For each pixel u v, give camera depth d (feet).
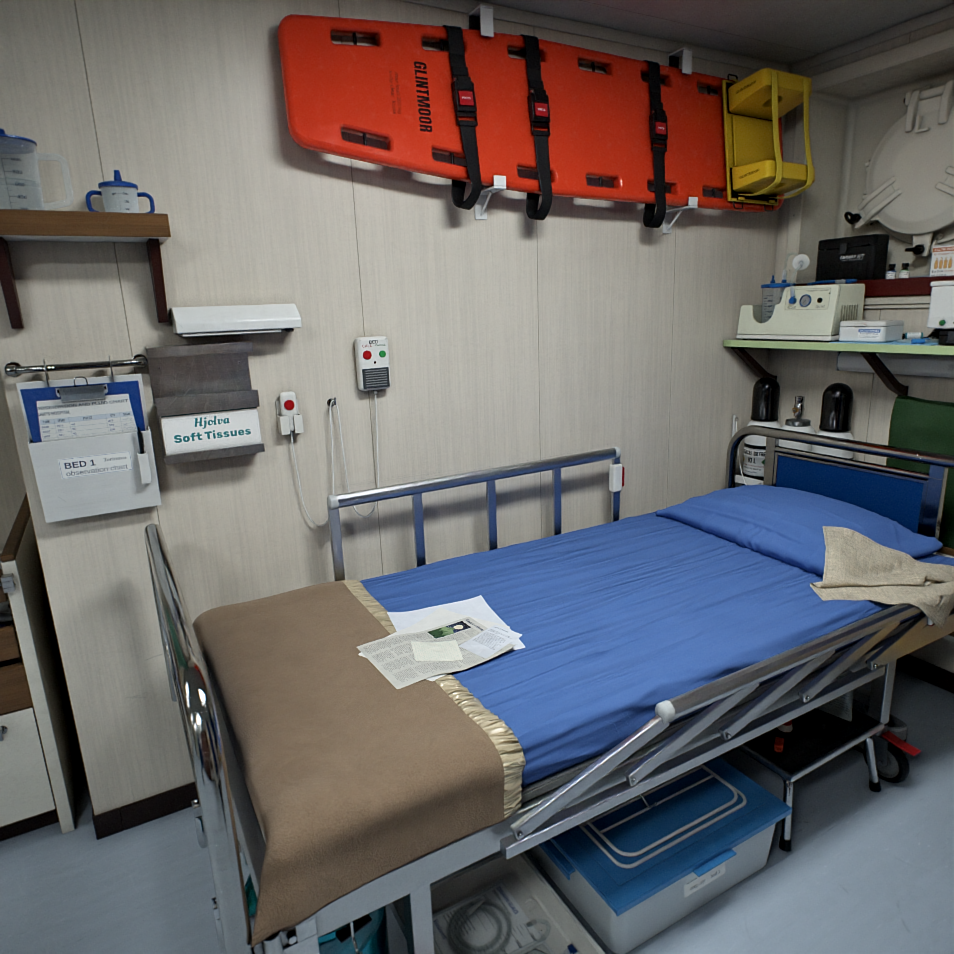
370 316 6.246
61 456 5.040
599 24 6.764
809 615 5.173
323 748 3.756
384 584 6.102
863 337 7.110
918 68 7.238
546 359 7.302
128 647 5.777
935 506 6.469
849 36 7.342
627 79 6.872
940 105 7.088
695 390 8.504
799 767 5.476
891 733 6.229
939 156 7.190
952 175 7.116
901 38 7.071
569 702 4.186
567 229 7.107
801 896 5.122
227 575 6.071
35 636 5.771
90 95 4.895
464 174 6.049
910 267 8.003
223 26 5.216
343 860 3.283
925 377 7.371
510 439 7.279
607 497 8.132
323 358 6.109
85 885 5.480
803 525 6.233
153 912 5.205
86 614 5.564
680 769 4.314
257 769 3.648
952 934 4.773
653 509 8.556
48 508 5.133
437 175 5.979
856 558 5.893
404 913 4.019
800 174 7.376
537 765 3.868
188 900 5.300
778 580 5.849
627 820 5.127
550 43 6.409
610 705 4.145
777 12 6.645
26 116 4.740
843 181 8.515
